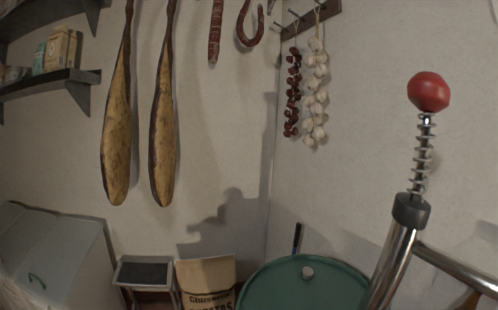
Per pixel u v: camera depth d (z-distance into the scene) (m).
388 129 0.405
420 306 0.226
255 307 0.330
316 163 0.726
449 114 0.224
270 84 1.024
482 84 0.125
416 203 0.144
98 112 0.662
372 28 0.420
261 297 0.357
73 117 0.588
